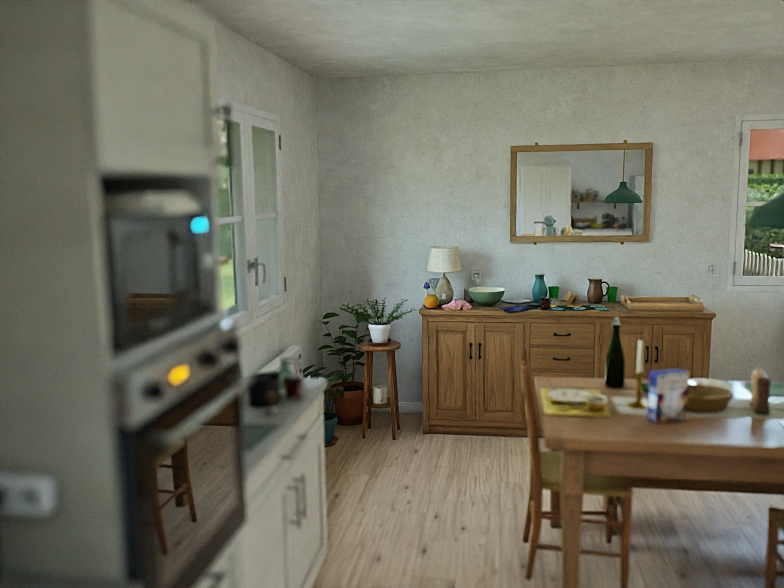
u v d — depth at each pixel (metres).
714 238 4.945
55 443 1.447
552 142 5.022
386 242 5.312
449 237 5.232
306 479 2.819
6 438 1.463
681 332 4.607
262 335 4.104
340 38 3.845
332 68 4.799
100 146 1.342
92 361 1.407
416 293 5.332
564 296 5.163
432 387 4.921
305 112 4.970
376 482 4.179
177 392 1.614
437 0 3.095
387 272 5.343
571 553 2.825
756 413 2.958
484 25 3.591
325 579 3.150
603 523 3.006
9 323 1.424
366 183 5.271
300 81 4.842
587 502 3.870
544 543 3.435
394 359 4.987
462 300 4.896
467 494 3.996
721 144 4.851
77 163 1.351
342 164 5.279
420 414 5.417
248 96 3.851
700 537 3.468
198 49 1.790
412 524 3.651
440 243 5.249
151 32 1.550
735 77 4.777
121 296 1.465
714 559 3.263
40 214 1.379
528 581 3.108
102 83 1.347
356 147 5.244
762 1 3.205
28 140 1.360
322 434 3.036
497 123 5.062
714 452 2.629
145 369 1.468
